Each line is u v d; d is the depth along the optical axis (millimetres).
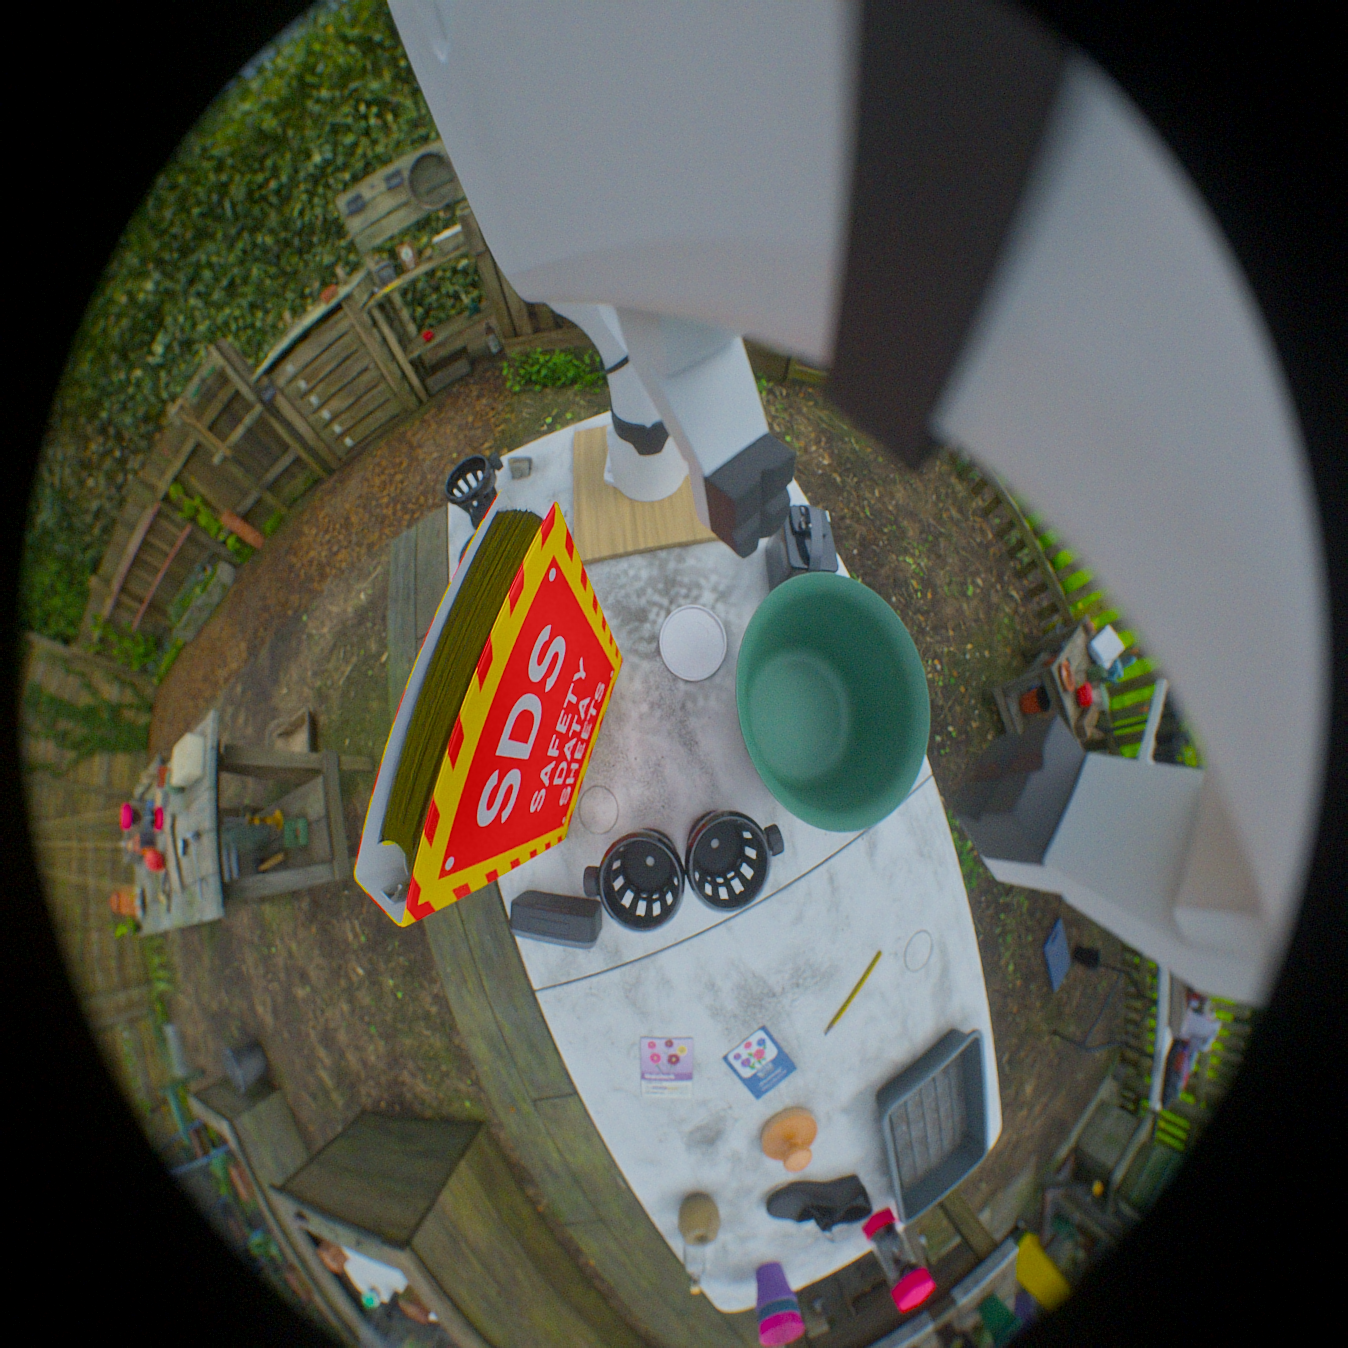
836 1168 249
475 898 1008
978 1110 220
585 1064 326
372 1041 750
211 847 308
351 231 727
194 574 1139
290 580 1423
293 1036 643
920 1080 257
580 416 1660
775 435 1625
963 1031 290
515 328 1497
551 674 258
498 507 200
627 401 392
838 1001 350
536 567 192
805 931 384
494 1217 415
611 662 427
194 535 969
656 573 529
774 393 1740
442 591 1354
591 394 1717
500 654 179
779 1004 355
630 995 361
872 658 402
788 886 405
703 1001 359
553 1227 532
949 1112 253
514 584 177
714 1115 301
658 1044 338
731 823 393
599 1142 727
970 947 353
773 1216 206
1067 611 1114
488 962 940
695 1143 284
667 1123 297
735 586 524
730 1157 273
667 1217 229
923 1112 263
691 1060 330
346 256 1085
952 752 1159
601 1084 316
